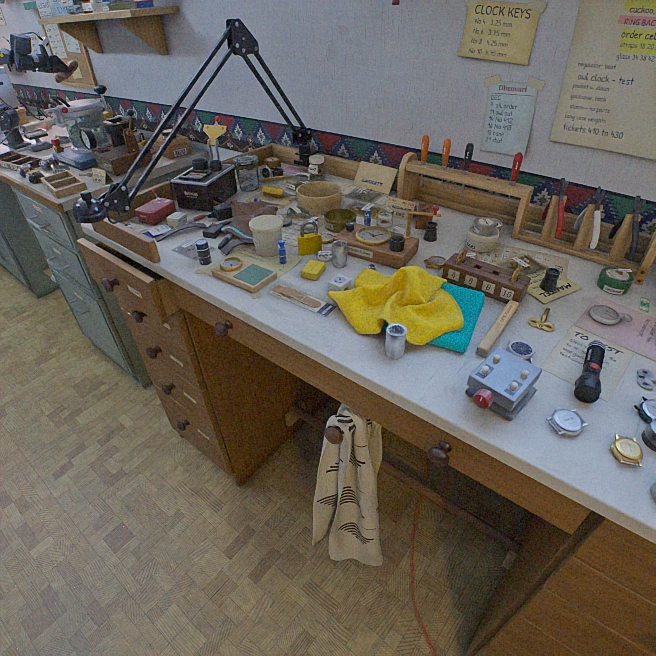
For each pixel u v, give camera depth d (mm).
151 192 1080
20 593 1191
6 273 2658
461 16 846
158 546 1309
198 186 1032
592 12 707
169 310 959
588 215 807
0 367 1967
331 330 697
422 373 616
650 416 525
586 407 556
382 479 1477
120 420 1707
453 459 596
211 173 1064
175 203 1128
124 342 1665
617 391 576
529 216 951
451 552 1274
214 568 1255
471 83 906
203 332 1043
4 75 1981
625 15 680
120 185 844
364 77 1057
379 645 1089
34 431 1668
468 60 885
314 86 1164
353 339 678
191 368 1086
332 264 858
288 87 1221
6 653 1066
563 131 838
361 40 1009
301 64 1152
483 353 634
